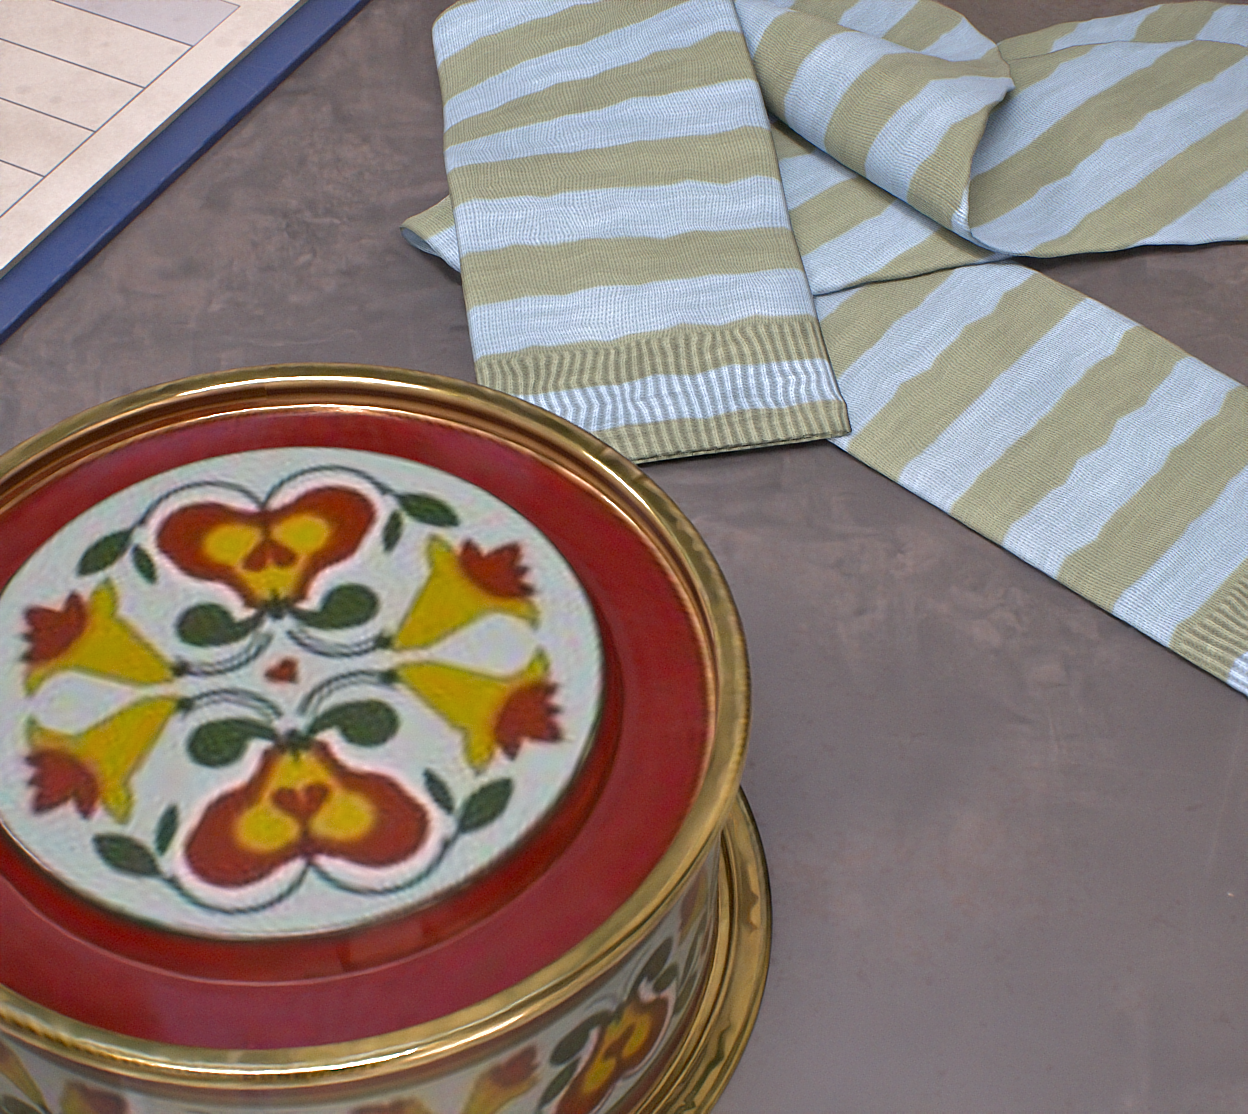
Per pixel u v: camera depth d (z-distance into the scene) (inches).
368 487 14.47
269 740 13.18
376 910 12.43
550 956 12.55
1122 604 16.74
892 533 17.29
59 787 12.94
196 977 12.42
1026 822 15.58
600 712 13.35
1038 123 20.19
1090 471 17.58
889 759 15.92
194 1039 12.18
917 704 16.24
